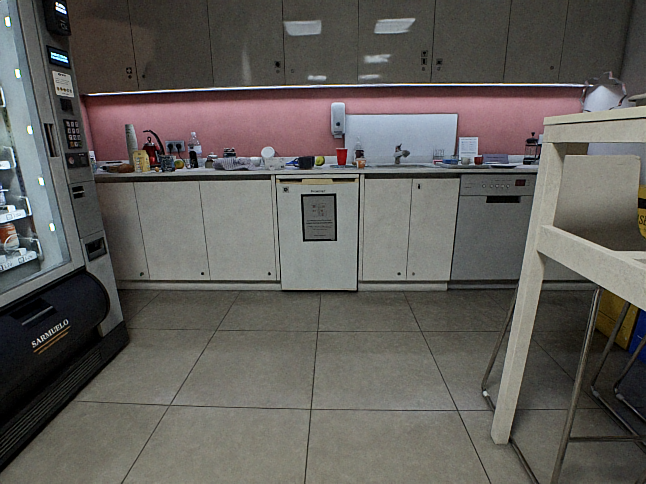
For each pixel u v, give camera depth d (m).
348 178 2.204
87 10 2.180
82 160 1.465
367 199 2.218
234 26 2.185
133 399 1.415
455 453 1.146
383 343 1.806
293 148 2.719
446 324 1.981
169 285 2.506
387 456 1.143
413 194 2.196
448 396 1.413
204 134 2.712
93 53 2.260
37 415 1.220
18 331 1.102
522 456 1.101
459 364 1.619
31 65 1.201
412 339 1.837
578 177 1.145
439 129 2.619
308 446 1.188
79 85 2.325
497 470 1.077
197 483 1.053
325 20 2.156
